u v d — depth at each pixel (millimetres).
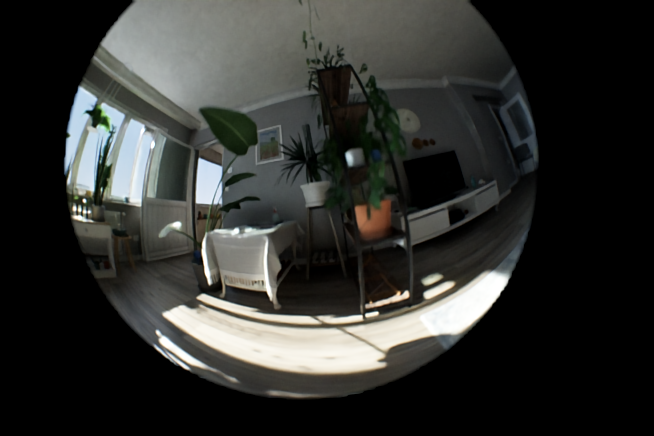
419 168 1516
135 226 1141
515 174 965
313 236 1603
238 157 2148
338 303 680
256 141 1163
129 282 455
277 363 236
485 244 500
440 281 500
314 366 217
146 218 1239
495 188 862
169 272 968
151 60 957
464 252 619
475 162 1405
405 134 1850
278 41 1344
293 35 1288
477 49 815
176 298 578
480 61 1000
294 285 1013
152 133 1732
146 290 496
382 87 2128
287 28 1189
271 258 752
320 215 1660
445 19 686
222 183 2082
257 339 386
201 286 810
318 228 1620
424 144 1731
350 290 808
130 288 392
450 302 287
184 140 2451
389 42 1329
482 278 258
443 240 1024
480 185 1071
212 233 899
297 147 1477
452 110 1736
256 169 2016
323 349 315
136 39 573
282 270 1030
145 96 1408
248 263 783
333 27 1203
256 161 2030
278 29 1187
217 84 1782
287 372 186
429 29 950
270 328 484
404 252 1171
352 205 686
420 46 1268
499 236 422
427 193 1407
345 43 1421
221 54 1334
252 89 2056
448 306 272
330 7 954
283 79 1968
